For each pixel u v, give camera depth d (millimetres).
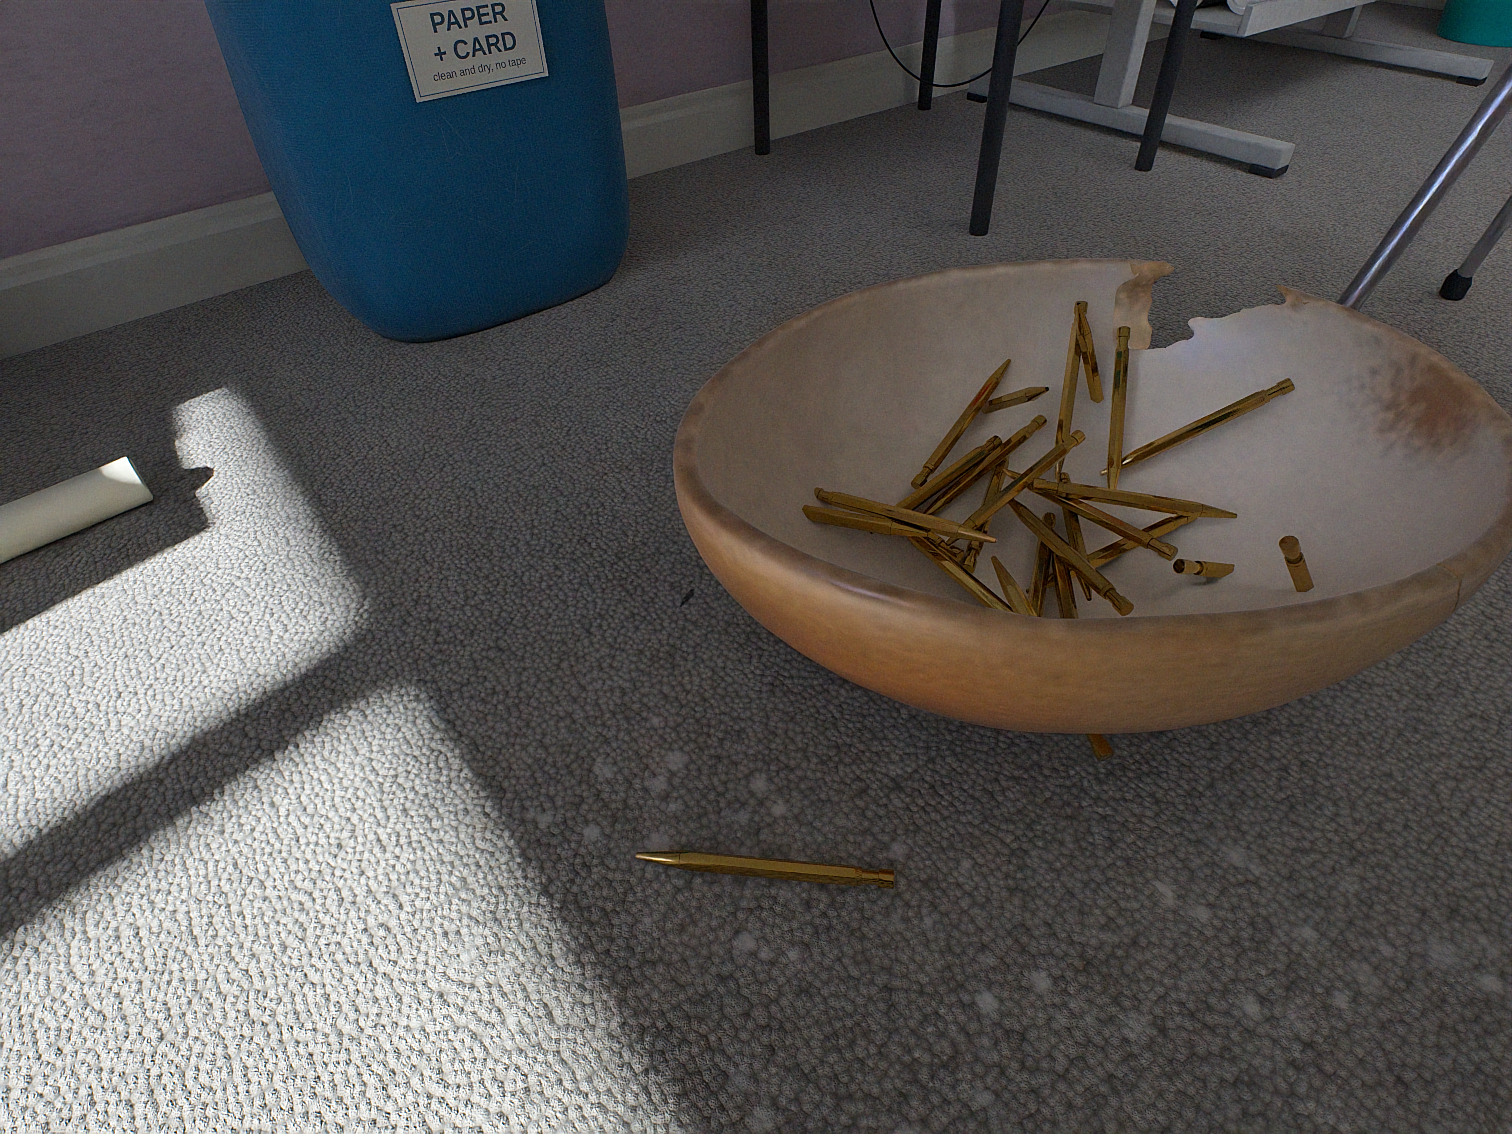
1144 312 627
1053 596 543
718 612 575
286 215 843
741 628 563
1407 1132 340
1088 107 1353
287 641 565
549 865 440
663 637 559
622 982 395
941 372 642
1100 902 418
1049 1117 349
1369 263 584
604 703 519
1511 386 764
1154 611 521
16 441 761
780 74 1324
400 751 496
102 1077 368
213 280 973
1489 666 521
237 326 921
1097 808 457
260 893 432
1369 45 1654
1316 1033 369
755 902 423
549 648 554
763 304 922
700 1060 370
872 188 1187
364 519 661
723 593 588
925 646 353
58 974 402
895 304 599
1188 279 945
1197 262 978
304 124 704
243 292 988
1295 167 1221
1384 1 2214
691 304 927
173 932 417
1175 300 906
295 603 592
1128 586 544
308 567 620
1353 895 415
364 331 902
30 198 840
